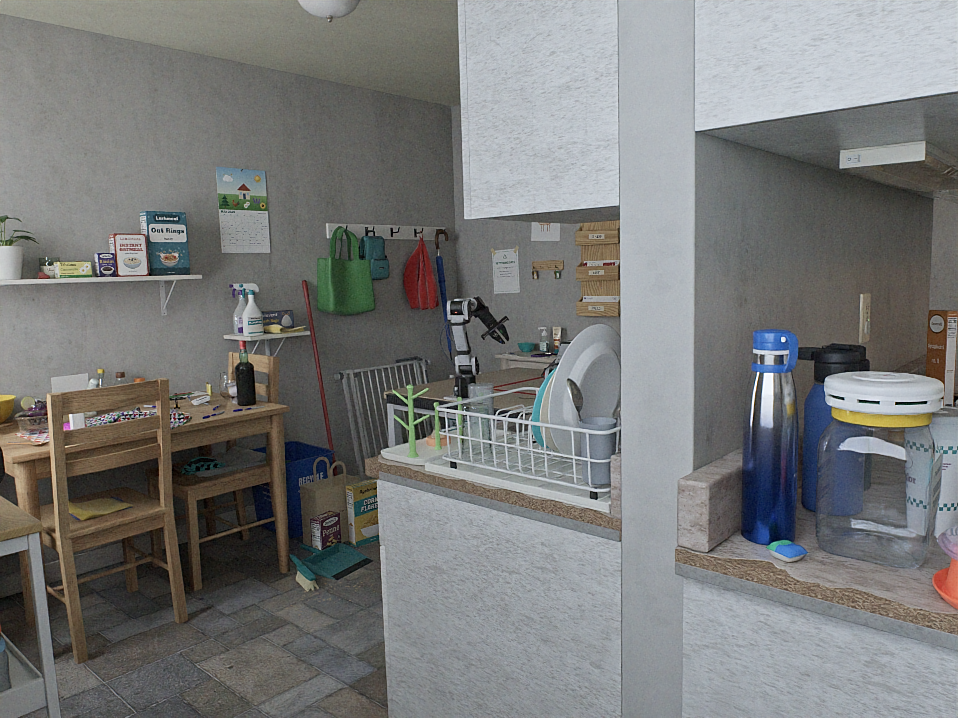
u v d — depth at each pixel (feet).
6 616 9.334
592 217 4.354
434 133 15.539
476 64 4.036
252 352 12.221
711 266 3.451
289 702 7.302
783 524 3.288
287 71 12.749
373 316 14.590
